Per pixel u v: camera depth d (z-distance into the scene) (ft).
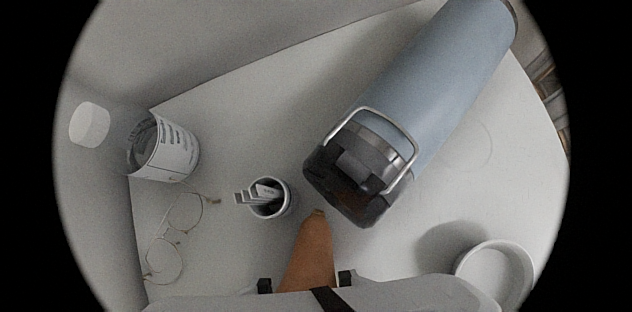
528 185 0.669
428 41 0.569
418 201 0.719
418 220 0.705
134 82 0.965
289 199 0.649
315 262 0.598
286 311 0.384
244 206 0.804
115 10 0.634
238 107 0.903
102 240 0.728
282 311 0.385
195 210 0.829
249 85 0.919
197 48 0.935
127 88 0.979
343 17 1.046
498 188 0.685
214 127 0.899
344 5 0.979
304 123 0.843
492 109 0.747
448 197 0.706
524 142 0.702
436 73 0.523
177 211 0.839
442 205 0.704
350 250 0.716
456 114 0.543
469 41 0.536
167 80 1.038
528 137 0.703
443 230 0.686
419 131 0.507
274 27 0.976
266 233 0.769
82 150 0.763
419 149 0.513
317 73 0.884
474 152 0.725
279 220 0.773
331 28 1.091
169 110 0.957
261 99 0.895
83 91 0.828
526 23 1.529
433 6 0.880
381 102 0.534
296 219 0.765
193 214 0.826
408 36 0.863
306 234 0.650
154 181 0.886
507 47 0.597
